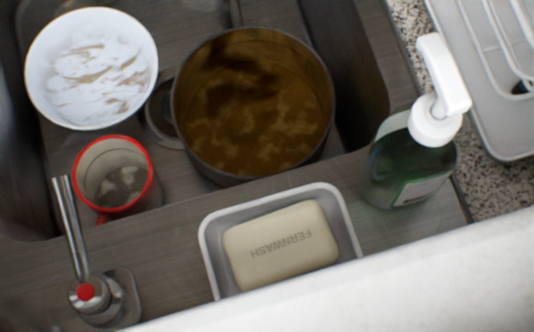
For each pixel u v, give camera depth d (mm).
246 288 558
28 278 597
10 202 687
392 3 675
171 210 613
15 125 776
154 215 612
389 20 664
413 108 475
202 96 856
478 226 403
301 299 388
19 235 667
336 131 846
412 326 382
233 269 566
